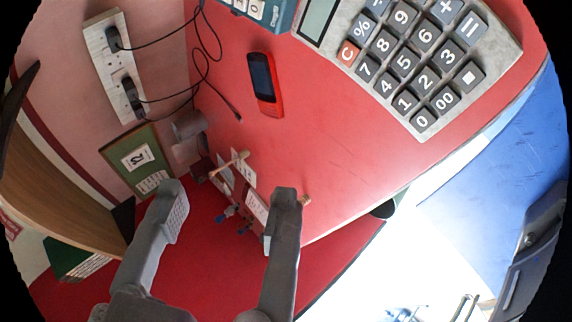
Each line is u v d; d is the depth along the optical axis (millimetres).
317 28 200
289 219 142
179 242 928
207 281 876
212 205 1045
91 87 416
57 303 581
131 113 518
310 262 1008
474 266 362
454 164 923
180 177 1053
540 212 181
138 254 112
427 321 1647
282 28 251
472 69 124
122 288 90
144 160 733
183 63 584
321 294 1195
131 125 607
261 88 358
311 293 937
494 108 135
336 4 171
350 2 164
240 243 989
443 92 153
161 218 135
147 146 693
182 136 671
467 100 144
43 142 380
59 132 411
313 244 1053
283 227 137
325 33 199
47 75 293
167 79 586
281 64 313
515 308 131
